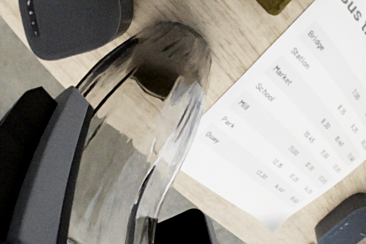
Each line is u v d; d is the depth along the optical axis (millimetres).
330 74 206
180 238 73
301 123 239
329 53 195
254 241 363
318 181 277
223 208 324
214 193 310
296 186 286
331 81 209
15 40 1232
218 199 315
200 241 68
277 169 275
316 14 179
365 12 164
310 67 207
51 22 188
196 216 76
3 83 1424
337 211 292
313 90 218
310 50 198
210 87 236
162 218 1879
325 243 306
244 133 256
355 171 262
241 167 280
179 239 73
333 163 259
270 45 205
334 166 261
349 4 165
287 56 206
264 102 234
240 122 250
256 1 186
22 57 1293
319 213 311
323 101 222
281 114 238
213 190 306
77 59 238
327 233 291
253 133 254
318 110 228
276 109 236
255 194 301
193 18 203
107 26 186
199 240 69
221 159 278
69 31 191
